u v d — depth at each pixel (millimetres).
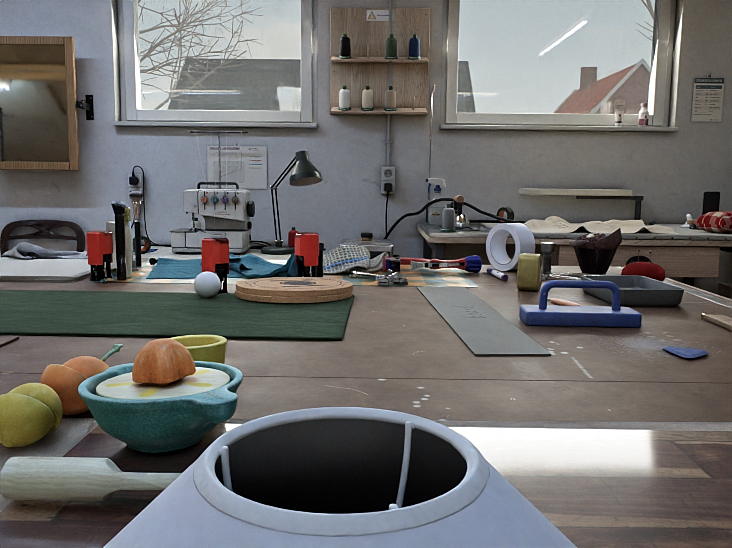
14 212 3562
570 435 552
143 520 223
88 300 1135
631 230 2961
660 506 433
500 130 3479
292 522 186
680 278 3564
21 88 3343
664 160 3488
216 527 194
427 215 3477
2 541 383
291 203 3539
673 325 1003
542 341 893
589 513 423
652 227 2867
